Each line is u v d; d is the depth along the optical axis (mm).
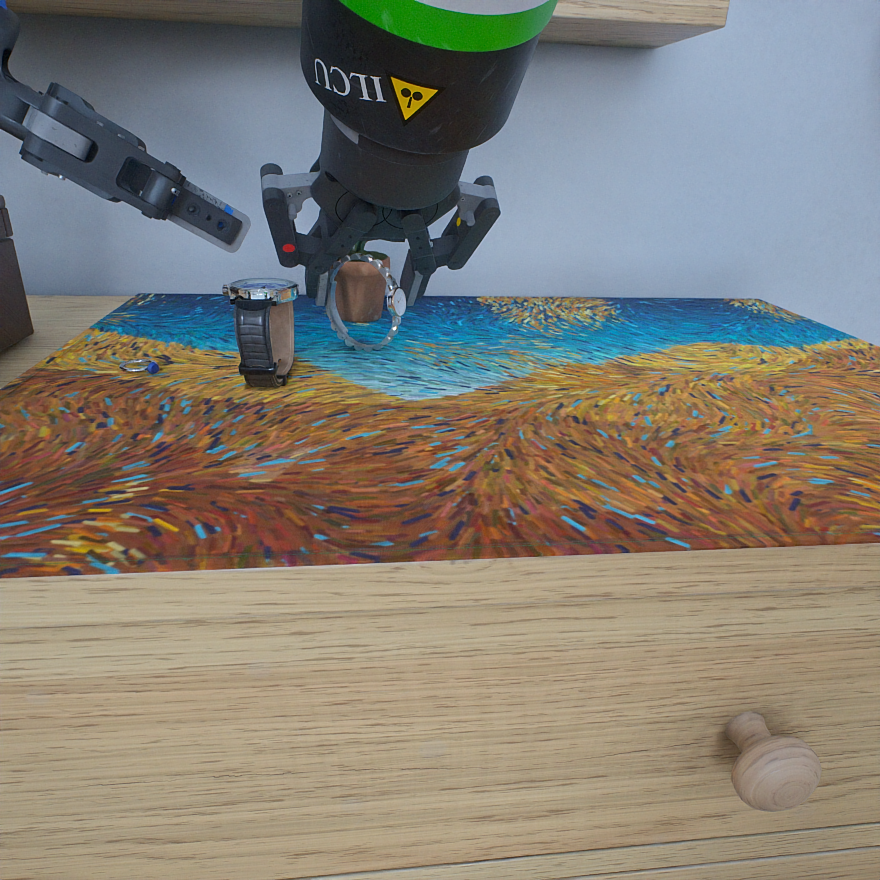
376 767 288
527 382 417
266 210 355
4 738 257
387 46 244
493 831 315
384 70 253
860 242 692
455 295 665
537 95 598
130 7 488
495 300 634
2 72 280
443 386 405
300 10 475
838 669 297
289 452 312
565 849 327
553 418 363
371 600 244
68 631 241
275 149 591
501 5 230
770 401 400
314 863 309
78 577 225
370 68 254
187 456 305
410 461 308
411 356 459
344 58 257
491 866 326
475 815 309
